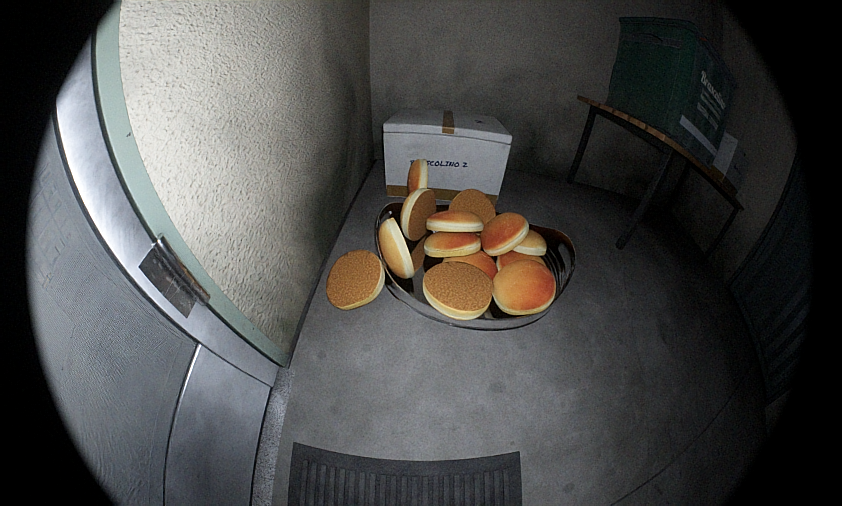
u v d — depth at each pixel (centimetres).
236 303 25.5
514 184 92.9
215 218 21.0
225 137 19.8
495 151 63.6
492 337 44.3
